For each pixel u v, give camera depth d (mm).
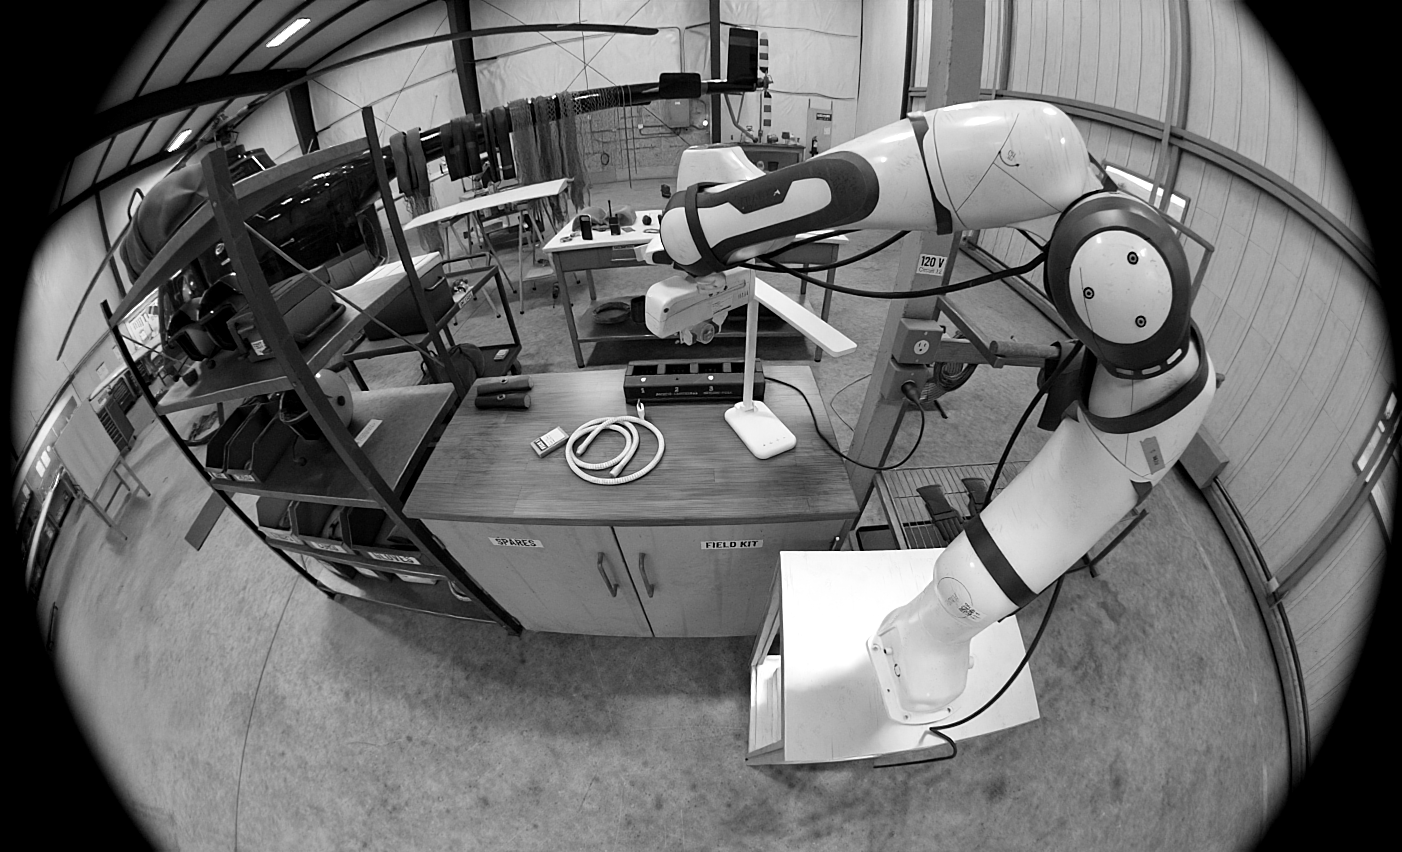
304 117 5754
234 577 1397
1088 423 240
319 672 1162
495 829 864
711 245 384
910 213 273
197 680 818
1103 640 1194
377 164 658
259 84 3520
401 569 1099
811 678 579
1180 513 1590
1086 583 1429
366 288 844
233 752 654
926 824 850
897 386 806
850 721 520
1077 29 1572
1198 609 1088
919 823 859
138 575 1053
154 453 2234
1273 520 872
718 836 913
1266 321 897
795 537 894
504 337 3226
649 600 1135
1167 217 643
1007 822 762
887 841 833
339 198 2506
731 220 352
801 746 498
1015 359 1102
